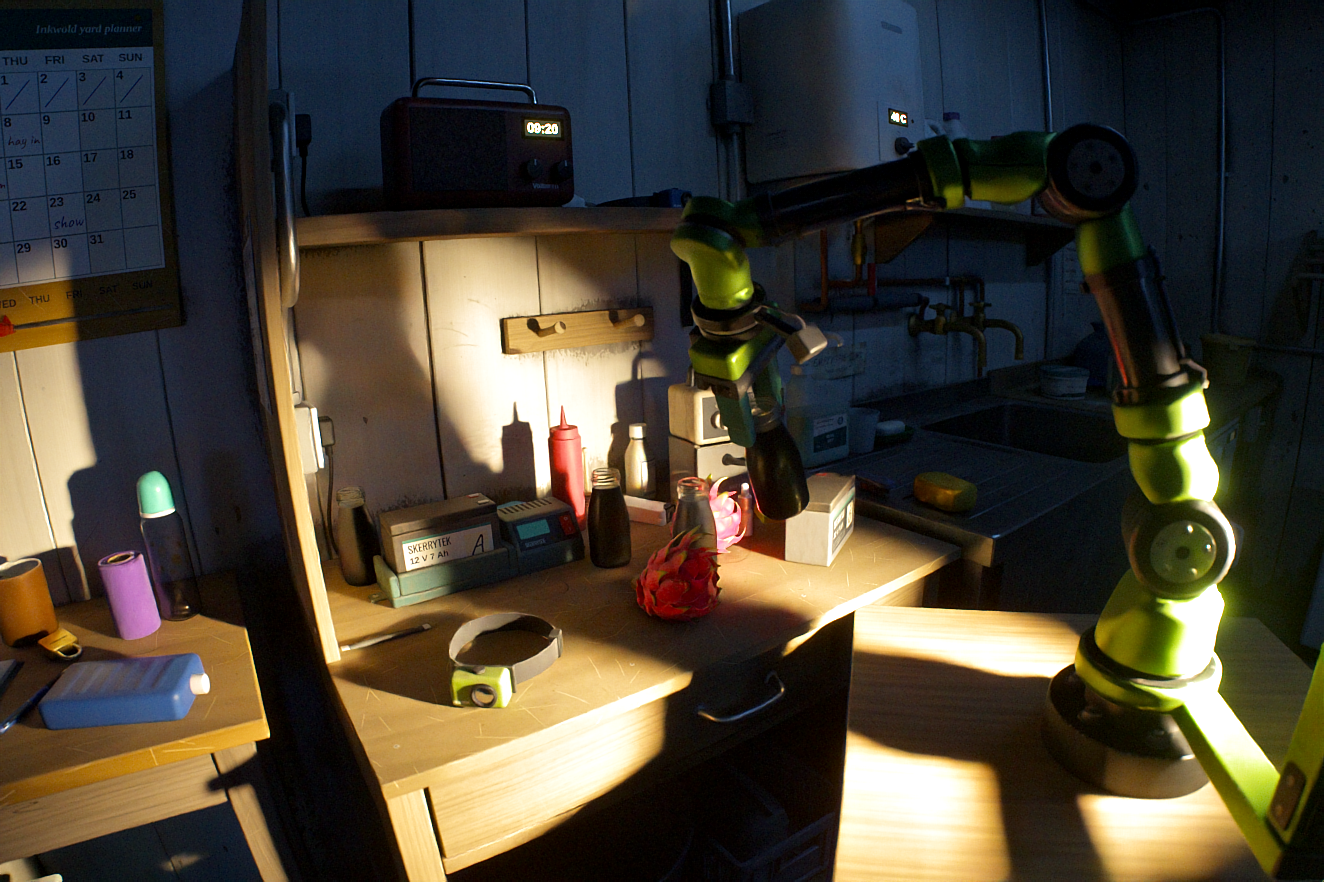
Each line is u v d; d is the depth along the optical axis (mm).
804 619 816
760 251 1430
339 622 850
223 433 942
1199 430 480
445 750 602
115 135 772
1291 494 2130
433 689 702
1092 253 478
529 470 1230
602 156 1195
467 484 1171
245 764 632
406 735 623
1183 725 467
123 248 810
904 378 1773
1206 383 468
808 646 871
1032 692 660
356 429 1052
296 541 750
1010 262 1994
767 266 1447
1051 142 465
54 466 812
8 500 781
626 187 1233
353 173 976
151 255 833
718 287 600
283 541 997
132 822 575
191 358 899
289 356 894
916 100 1235
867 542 1031
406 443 1101
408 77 989
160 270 844
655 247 1290
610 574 974
